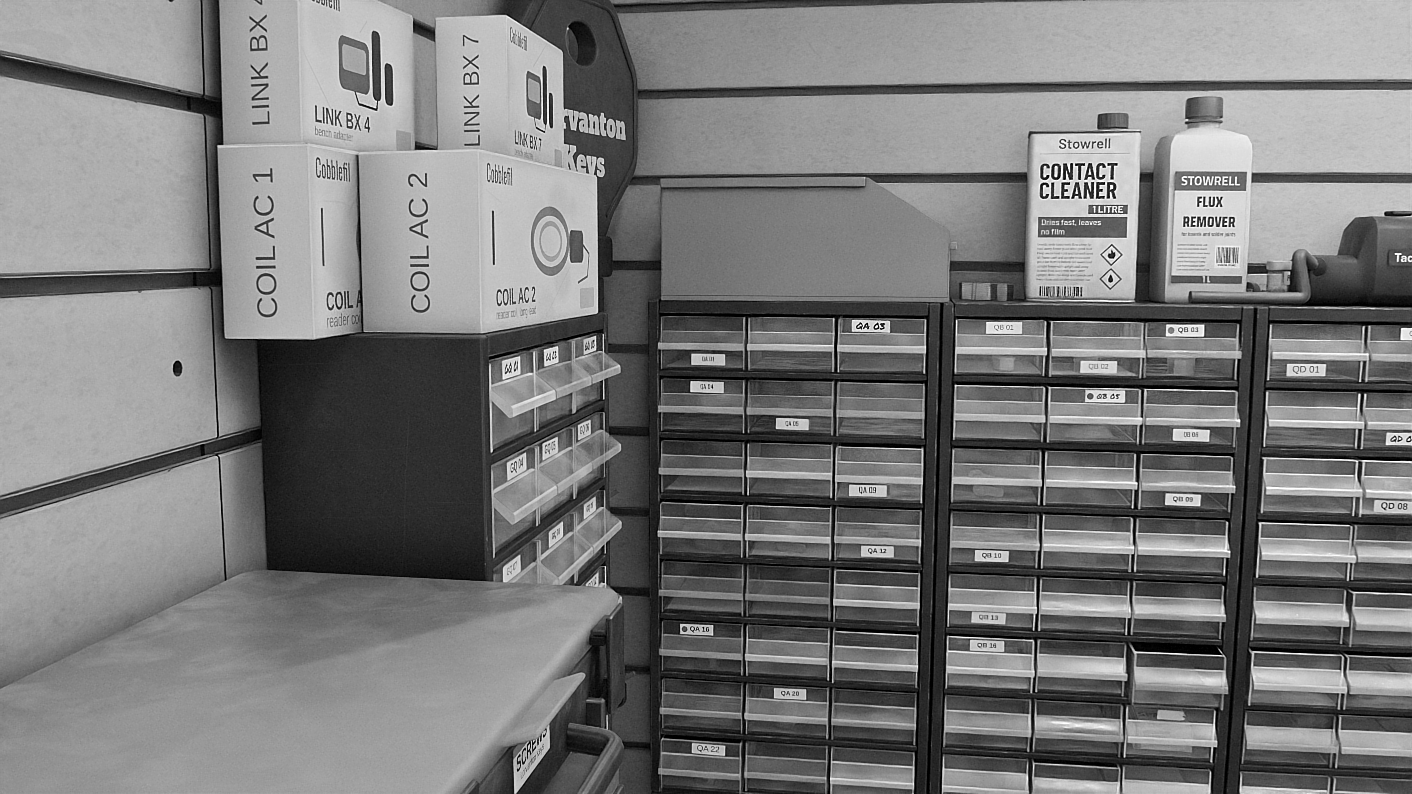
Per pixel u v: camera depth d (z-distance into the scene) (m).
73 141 0.569
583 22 1.238
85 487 0.599
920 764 1.271
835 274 1.228
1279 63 1.266
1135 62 1.292
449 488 0.728
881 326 1.228
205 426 0.687
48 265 0.554
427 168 0.722
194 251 0.672
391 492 0.735
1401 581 1.172
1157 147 1.243
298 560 0.751
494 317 0.748
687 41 1.373
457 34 0.813
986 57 1.318
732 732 1.309
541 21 1.159
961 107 1.329
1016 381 1.208
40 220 0.548
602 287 1.309
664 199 1.246
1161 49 1.285
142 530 0.630
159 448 0.643
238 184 0.679
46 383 0.555
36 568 0.550
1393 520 1.160
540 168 0.826
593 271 0.959
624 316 1.423
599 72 1.274
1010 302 1.229
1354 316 1.144
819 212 1.223
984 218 1.339
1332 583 1.177
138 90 0.633
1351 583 1.174
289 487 0.746
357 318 0.739
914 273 1.215
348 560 0.745
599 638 0.603
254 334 0.689
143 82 0.622
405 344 0.722
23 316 0.539
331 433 0.737
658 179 1.408
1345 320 1.146
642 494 1.445
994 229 1.339
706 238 1.244
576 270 0.914
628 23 1.382
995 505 1.227
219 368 0.700
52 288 0.572
